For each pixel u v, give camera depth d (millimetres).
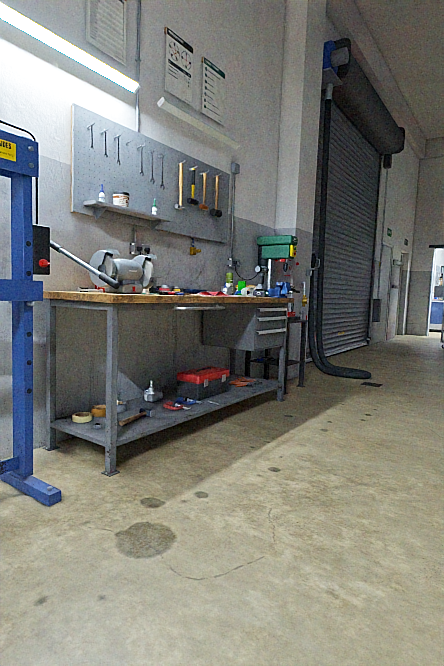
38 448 2383
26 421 1893
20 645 1082
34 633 1121
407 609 1256
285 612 1226
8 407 2225
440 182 10120
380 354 6830
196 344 3530
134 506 1788
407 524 1727
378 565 1456
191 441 2581
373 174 7478
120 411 2588
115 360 2043
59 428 2305
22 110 2156
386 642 1134
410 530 1683
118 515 1713
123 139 2657
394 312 9522
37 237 1868
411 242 10417
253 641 1120
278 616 1210
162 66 2941
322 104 5358
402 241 9587
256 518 1729
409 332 10698
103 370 2732
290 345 4506
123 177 2682
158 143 2912
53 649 1074
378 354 6821
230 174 3733
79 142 2397
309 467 2258
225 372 3169
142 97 2813
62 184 2377
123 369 2875
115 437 2085
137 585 1314
